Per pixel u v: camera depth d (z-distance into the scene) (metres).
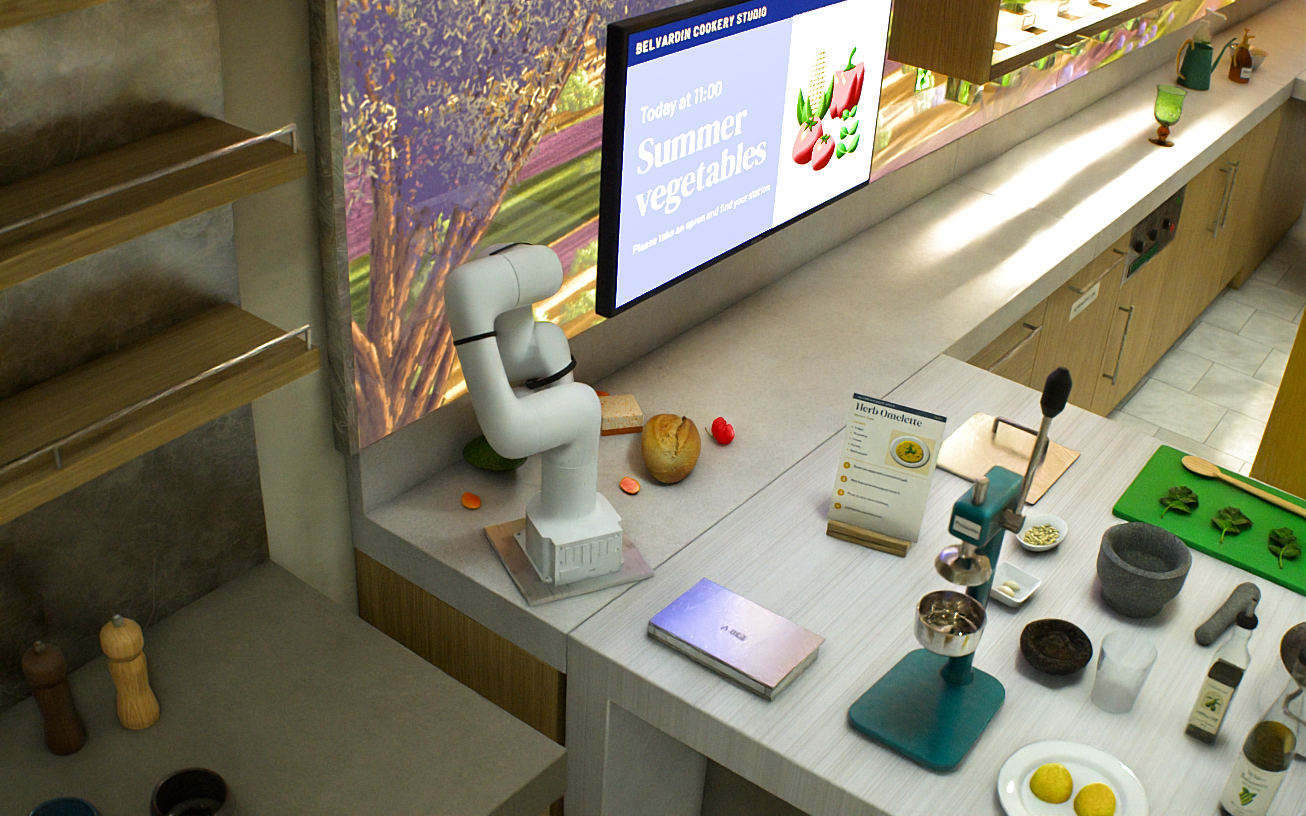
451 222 2.034
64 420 1.504
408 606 2.145
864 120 2.372
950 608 1.750
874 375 2.577
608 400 2.379
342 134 1.793
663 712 1.844
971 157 3.515
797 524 2.158
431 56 1.867
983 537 1.606
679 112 1.916
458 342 1.840
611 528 1.983
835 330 2.725
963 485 2.274
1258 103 4.366
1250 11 5.510
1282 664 1.746
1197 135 3.986
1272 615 2.001
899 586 2.034
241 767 1.653
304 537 2.078
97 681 1.762
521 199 2.144
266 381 1.621
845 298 2.850
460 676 2.132
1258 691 1.850
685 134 1.949
